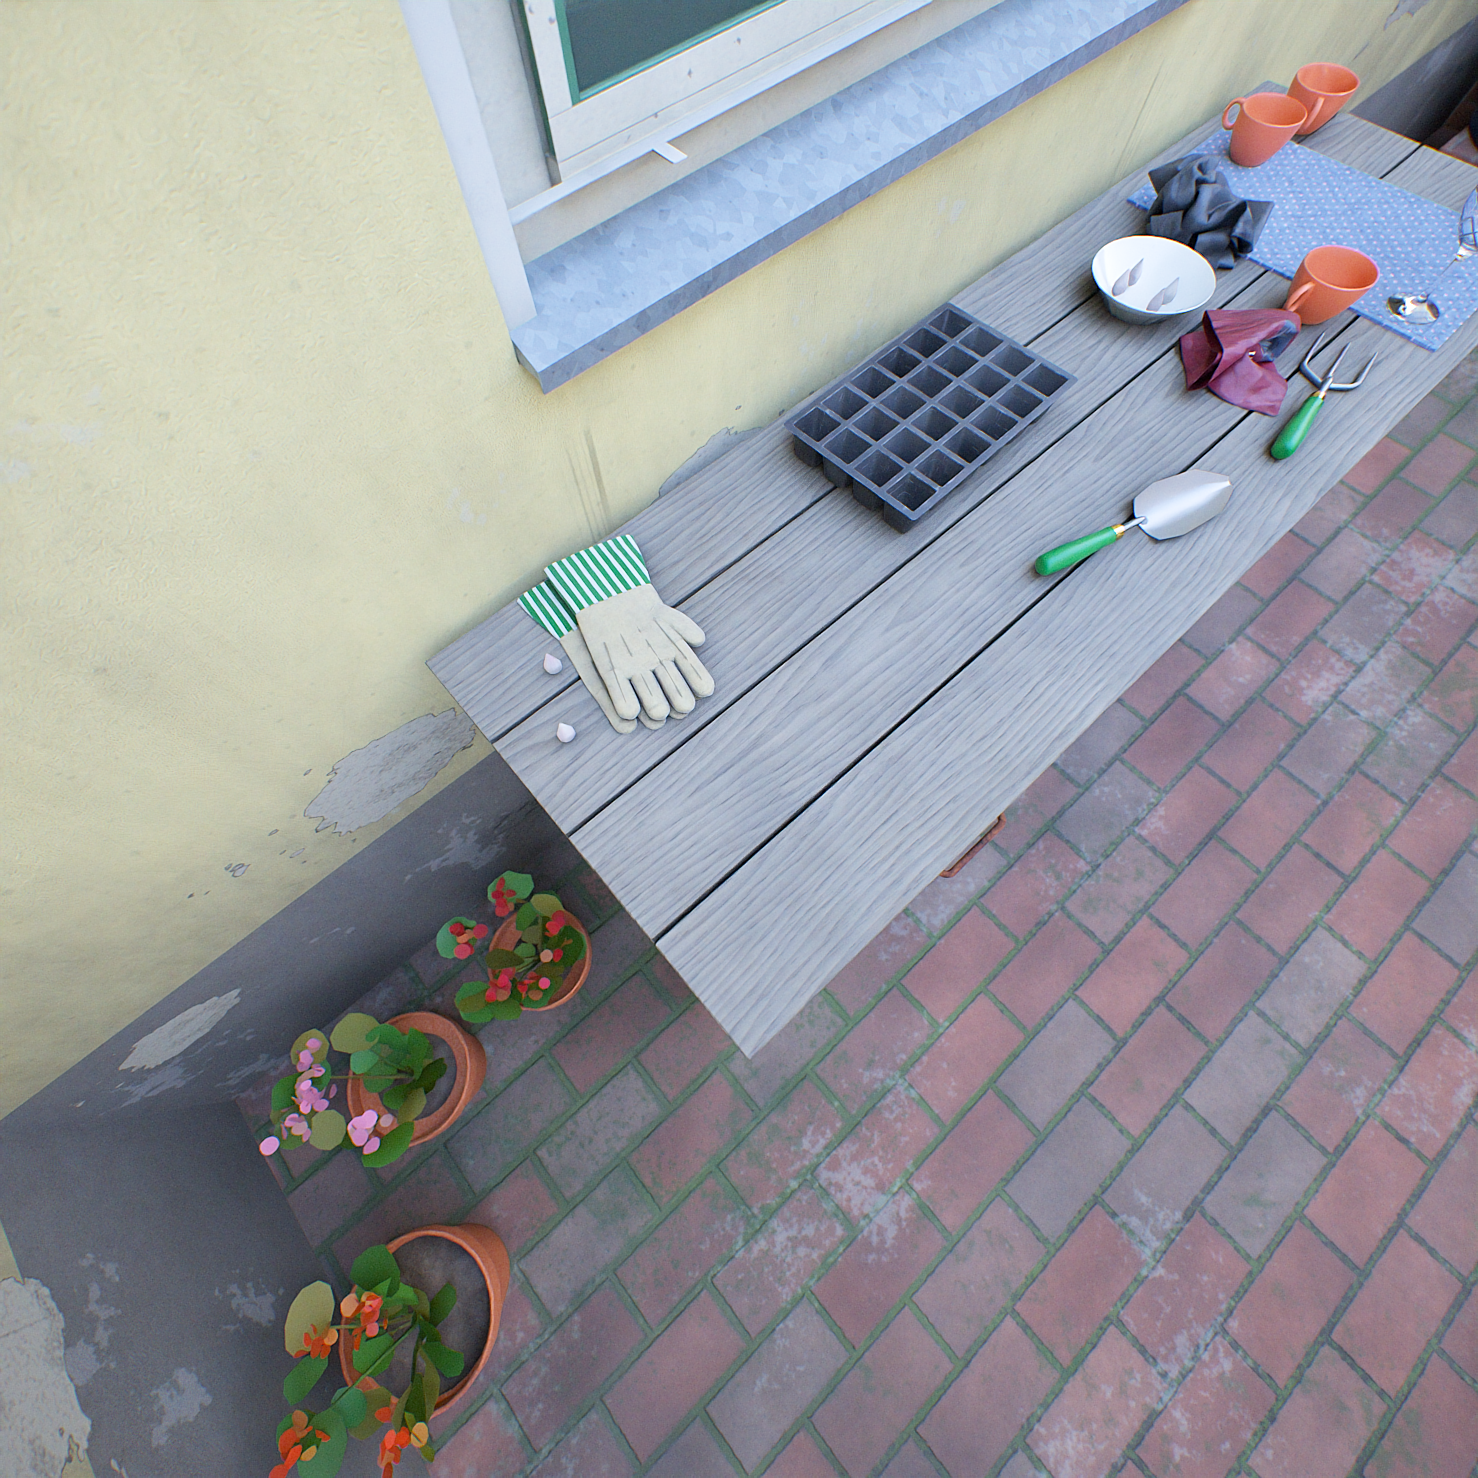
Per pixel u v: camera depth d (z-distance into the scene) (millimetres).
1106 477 849
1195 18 963
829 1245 1226
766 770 711
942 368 862
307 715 756
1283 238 1009
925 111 731
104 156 368
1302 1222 1218
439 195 488
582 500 811
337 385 532
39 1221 887
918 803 692
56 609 509
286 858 912
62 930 735
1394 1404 1119
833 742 721
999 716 727
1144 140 1107
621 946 1440
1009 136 870
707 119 597
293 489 566
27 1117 929
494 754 1087
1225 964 1391
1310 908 1428
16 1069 844
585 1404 1150
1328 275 934
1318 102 1053
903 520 798
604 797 704
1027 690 738
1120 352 933
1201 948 1404
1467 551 1763
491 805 1204
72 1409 776
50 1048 860
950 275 1003
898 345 880
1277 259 992
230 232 425
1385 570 1748
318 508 593
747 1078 1335
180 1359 915
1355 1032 1335
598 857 680
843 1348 1169
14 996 756
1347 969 1380
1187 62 1030
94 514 483
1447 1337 1150
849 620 779
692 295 662
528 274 614
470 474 676
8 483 438
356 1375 1029
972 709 731
